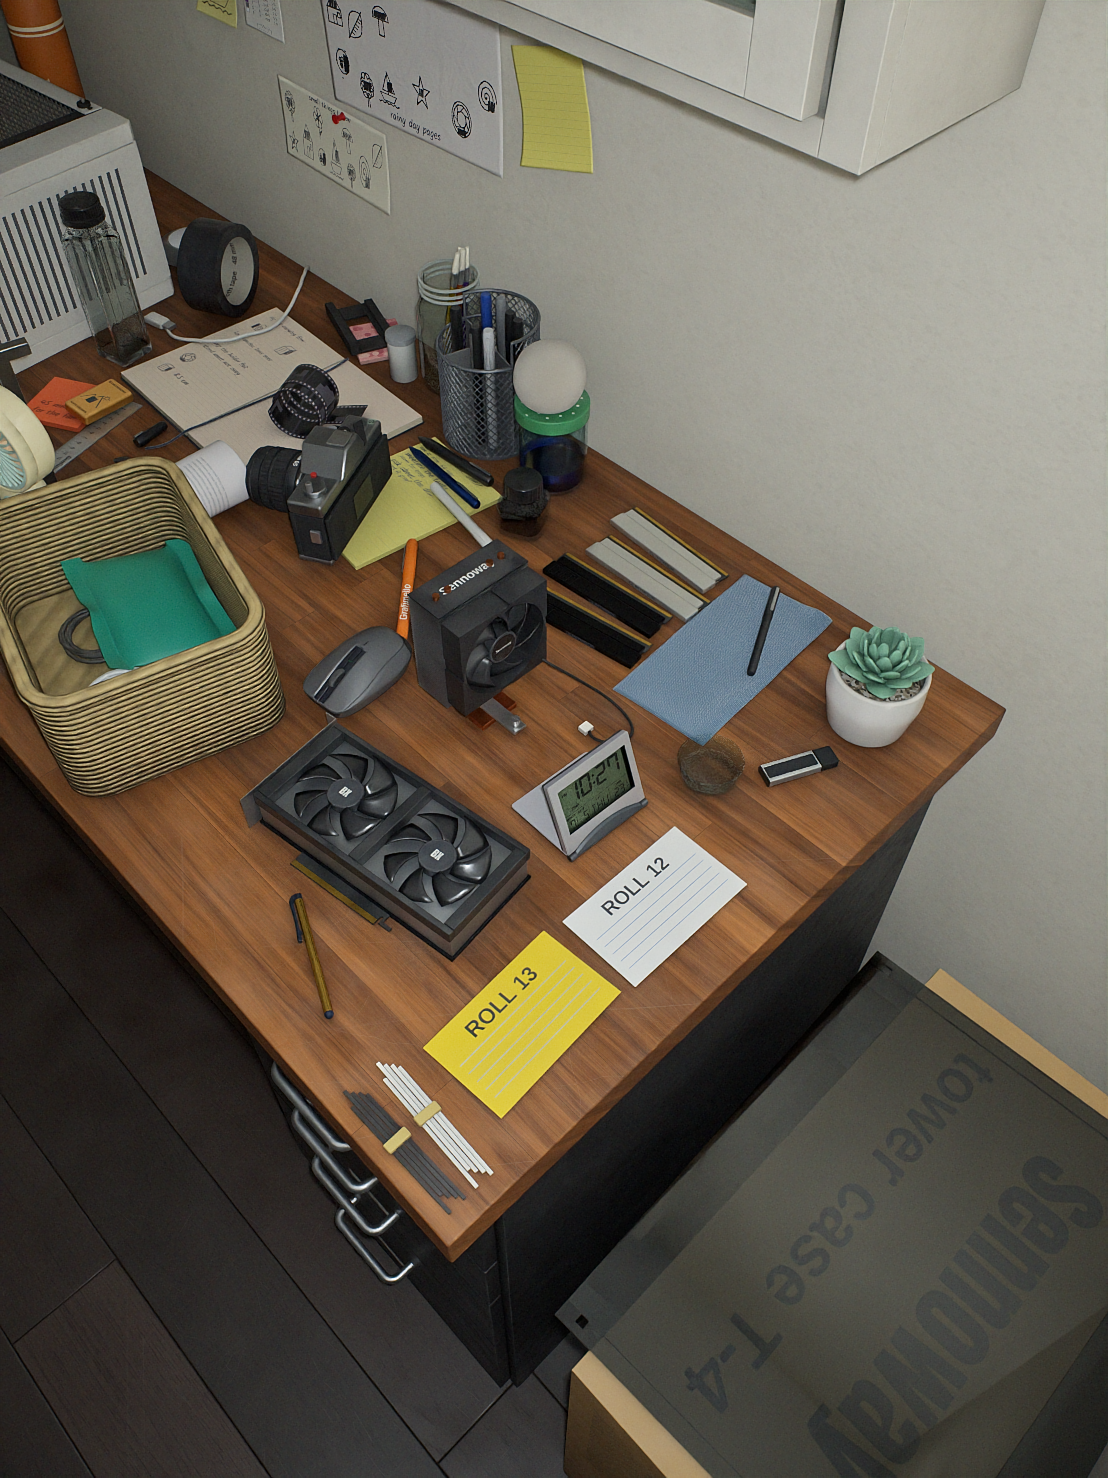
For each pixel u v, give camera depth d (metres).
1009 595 0.990
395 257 1.370
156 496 1.090
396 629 1.096
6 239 1.259
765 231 0.968
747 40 0.661
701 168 0.980
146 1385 1.370
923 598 1.062
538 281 1.209
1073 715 1.010
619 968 0.874
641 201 1.048
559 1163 0.912
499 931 0.895
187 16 1.411
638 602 1.111
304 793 0.936
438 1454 1.328
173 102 1.544
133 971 1.705
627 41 0.722
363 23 1.186
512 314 1.174
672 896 0.913
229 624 1.069
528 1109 0.808
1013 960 1.251
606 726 1.024
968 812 1.175
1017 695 1.044
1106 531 0.890
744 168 0.949
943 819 1.209
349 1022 0.848
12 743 1.008
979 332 0.876
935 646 1.084
